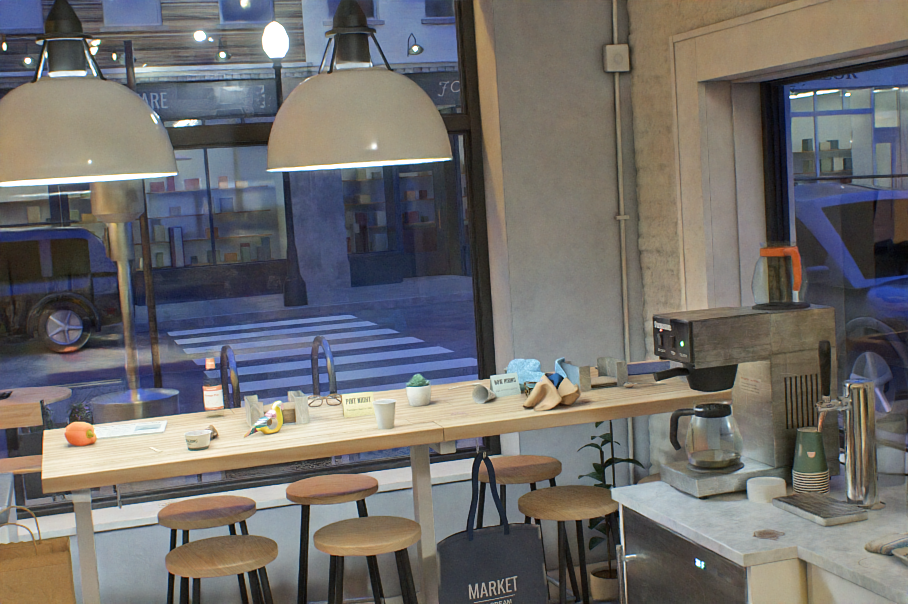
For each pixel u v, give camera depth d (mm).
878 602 2592
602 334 5249
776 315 3291
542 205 5127
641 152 5186
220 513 4125
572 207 5168
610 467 5302
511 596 3882
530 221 5115
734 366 3309
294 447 3606
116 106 3377
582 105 5151
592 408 3889
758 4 4235
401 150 3537
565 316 5192
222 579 4825
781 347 3302
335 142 3506
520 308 5128
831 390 3358
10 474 4433
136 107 3436
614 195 5223
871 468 3076
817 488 3245
